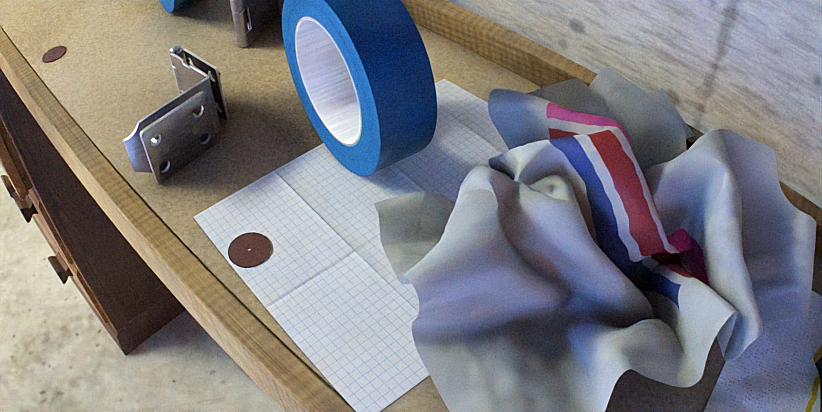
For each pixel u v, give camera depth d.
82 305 1.420
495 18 0.547
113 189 0.403
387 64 0.330
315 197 0.397
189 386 1.290
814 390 0.293
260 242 0.372
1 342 1.330
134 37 0.529
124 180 0.409
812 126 0.377
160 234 0.377
